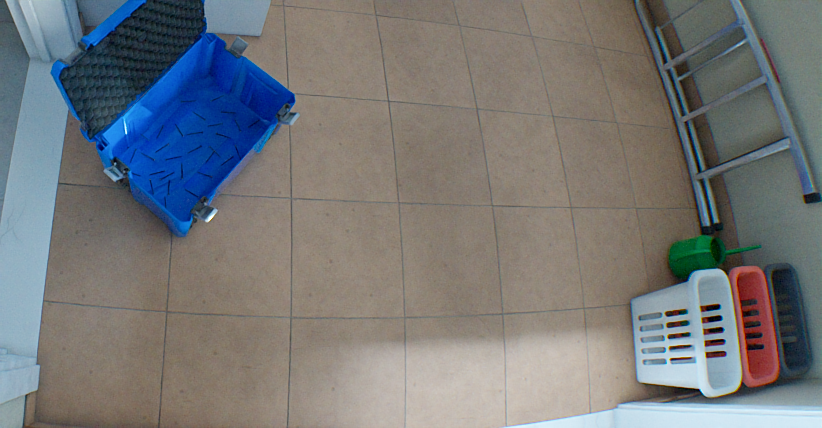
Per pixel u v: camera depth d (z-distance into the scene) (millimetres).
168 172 1467
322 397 1224
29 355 1272
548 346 1243
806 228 986
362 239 1388
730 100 1333
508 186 1441
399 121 1529
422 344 1268
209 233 1401
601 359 1213
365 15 1684
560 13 1713
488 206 1419
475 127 1521
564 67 1615
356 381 1237
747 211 1229
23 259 1372
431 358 1252
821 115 958
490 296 1312
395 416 1195
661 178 1438
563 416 1157
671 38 1626
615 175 1448
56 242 1391
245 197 1440
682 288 1060
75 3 1473
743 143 1269
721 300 1006
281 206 1429
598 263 1332
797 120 1046
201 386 1243
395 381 1232
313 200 1435
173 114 1536
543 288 1312
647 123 1526
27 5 1334
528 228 1387
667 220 1376
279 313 1314
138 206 1431
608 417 1140
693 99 1511
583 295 1295
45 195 1443
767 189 1152
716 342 1111
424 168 1469
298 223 1409
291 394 1230
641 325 1203
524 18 1697
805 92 1017
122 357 1273
